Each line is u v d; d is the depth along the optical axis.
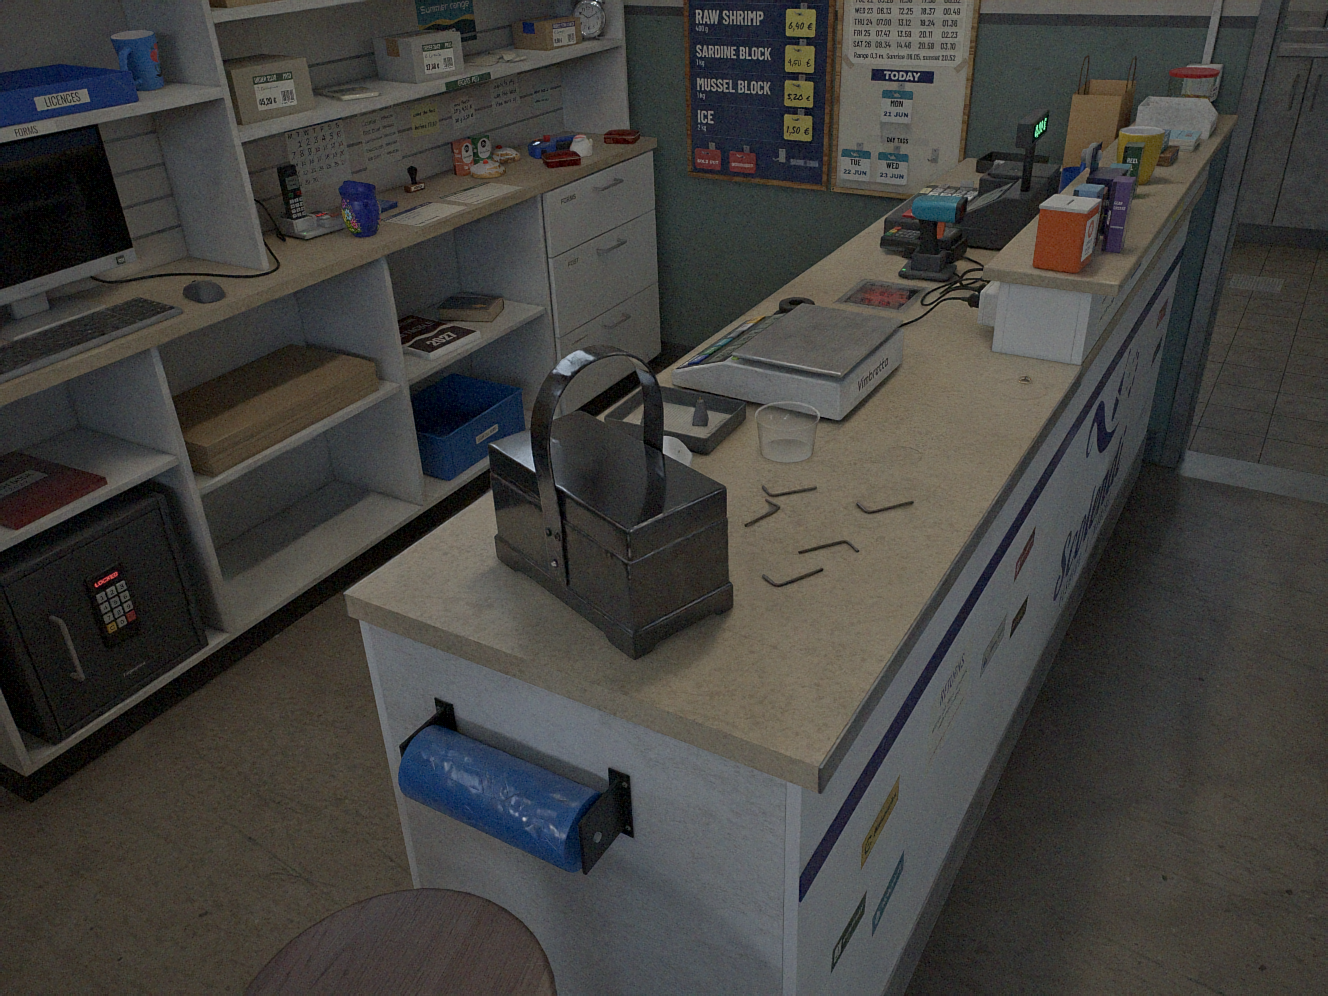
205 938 2.082
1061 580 2.529
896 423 1.794
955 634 1.645
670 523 1.237
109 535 2.395
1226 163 3.072
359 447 3.284
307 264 2.719
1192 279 3.255
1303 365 4.146
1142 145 2.261
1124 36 3.074
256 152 2.913
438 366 3.185
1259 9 2.895
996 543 1.776
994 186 2.690
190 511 2.576
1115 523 3.222
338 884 2.178
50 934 2.107
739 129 3.768
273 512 3.234
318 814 2.342
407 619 1.376
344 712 2.624
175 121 2.608
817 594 1.381
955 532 1.497
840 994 1.523
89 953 2.066
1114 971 1.953
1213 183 3.120
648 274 4.020
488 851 1.538
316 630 2.916
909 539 1.486
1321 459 3.516
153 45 2.420
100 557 2.389
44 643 2.324
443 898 1.217
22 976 2.030
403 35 3.110
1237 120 3.015
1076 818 2.259
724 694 1.220
